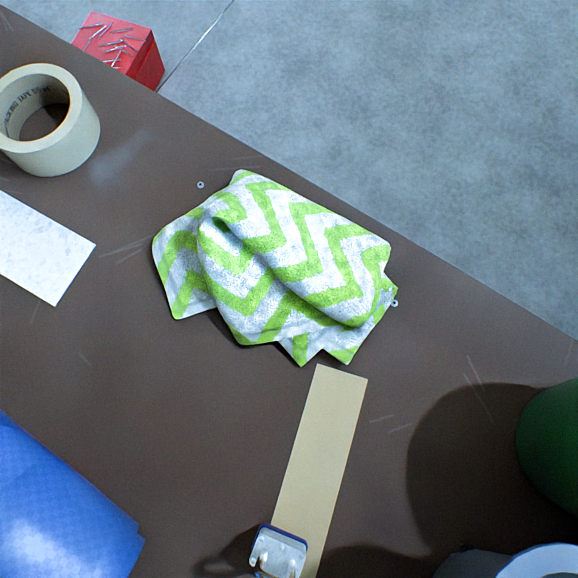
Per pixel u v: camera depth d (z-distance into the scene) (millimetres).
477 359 426
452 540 386
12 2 1596
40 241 452
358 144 1448
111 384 419
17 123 480
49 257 448
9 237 453
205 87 1501
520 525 389
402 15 1580
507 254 1357
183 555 383
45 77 454
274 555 351
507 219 1385
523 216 1388
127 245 454
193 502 394
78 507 336
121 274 446
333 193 1405
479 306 439
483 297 441
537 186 1414
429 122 1470
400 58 1533
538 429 359
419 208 1393
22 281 441
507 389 419
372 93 1497
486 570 296
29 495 322
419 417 413
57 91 475
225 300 409
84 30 1342
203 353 427
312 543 385
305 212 421
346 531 388
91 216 461
